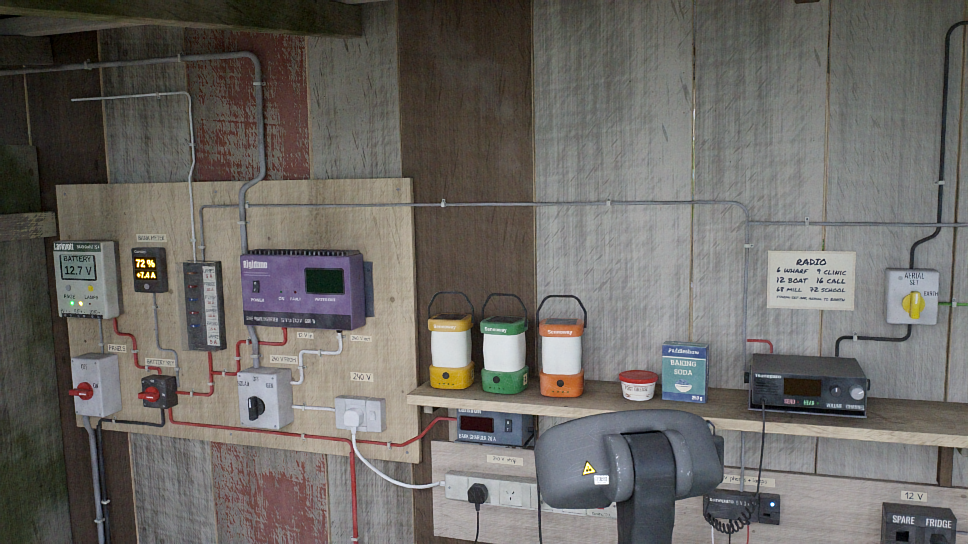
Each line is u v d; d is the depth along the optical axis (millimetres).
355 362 1955
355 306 1871
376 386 1945
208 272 2031
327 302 1869
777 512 1651
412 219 1867
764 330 1664
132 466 2263
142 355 2163
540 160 1769
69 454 2329
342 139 1917
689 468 696
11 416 2157
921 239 1528
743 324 1643
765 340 1630
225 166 2033
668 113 1669
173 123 2066
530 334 1829
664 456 697
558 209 1770
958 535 1572
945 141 1513
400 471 1982
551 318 1711
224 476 2158
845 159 1573
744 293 1635
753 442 1700
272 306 1919
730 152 1641
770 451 1691
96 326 2202
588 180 1741
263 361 2040
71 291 2129
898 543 1561
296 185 1945
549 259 1792
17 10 979
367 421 1929
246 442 2090
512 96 1771
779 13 1577
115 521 2305
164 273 2087
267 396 1962
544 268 1798
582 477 711
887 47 1525
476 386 1751
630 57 1680
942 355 1561
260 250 1941
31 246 2208
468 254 1852
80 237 2181
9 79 2223
